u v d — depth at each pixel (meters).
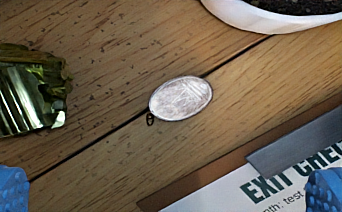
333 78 0.275
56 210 0.278
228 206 0.274
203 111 0.275
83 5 0.271
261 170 0.270
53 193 0.278
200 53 0.273
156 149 0.277
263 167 0.270
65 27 0.272
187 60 0.273
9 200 0.099
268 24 0.212
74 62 0.273
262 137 0.273
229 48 0.273
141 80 0.274
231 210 0.274
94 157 0.277
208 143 0.277
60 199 0.278
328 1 0.199
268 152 0.269
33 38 0.272
